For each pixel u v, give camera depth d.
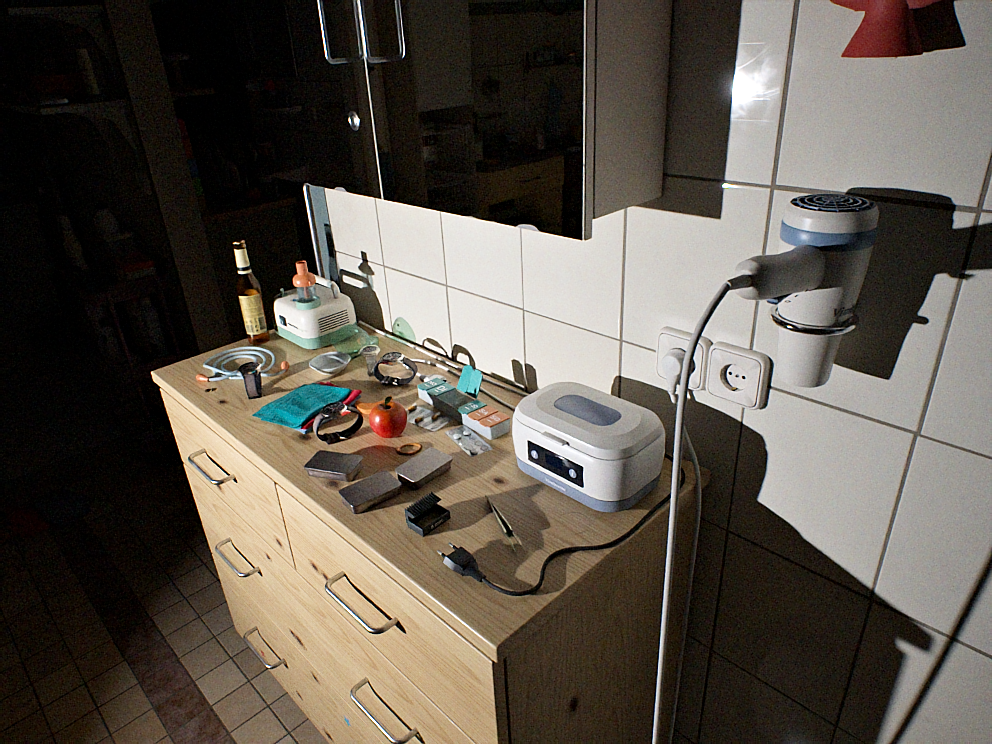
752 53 0.740
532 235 1.081
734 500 0.976
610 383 1.072
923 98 0.641
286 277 2.865
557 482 0.934
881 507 0.817
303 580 1.149
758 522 0.958
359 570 0.941
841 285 0.672
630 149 0.807
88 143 2.669
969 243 0.657
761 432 0.902
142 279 2.362
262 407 1.222
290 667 1.442
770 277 0.589
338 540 0.959
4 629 1.932
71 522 2.358
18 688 1.746
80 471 2.649
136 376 2.444
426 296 1.355
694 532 0.976
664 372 0.946
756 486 0.939
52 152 3.840
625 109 0.778
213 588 2.033
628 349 1.021
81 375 3.449
